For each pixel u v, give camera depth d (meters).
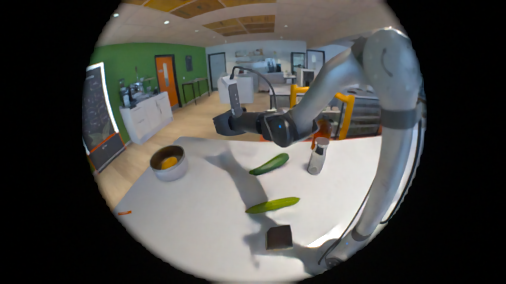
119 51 1.521
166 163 0.465
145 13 1.017
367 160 0.454
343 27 1.951
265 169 0.493
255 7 1.855
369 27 1.134
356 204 0.272
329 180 0.419
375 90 0.077
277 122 0.244
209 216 0.314
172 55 3.623
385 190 0.068
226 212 0.336
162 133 2.599
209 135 2.528
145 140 2.229
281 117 0.245
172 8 1.274
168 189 0.394
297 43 5.291
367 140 0.603
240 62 6.040
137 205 0.264
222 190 0.427
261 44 5.564
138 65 2.269
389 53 0.051
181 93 4.411
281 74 5.400
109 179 0.931
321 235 0.217
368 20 1.083
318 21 2.316
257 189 0.432
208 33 3.361
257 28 3.414
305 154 0.598
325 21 2.210
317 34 3.606
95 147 0.947
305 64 5.628
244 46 5.700
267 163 0.514
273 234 0.225
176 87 4.149
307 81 1.963
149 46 2.503
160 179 0.416
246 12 2.102
